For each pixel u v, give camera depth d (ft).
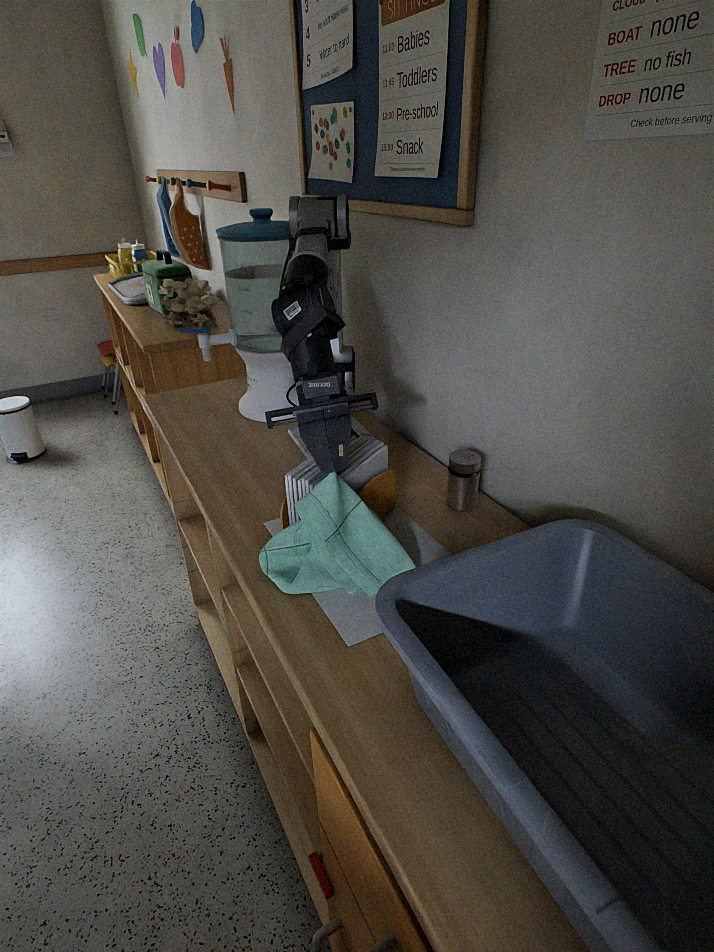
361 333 4.075
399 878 1.521
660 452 2.151
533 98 2.262
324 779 1.975
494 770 1.298
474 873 1.501
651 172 1.915
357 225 3.743
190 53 5.914
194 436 3.917
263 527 2.931
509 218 2.536
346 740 1.852
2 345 10.784
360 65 3.192
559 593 2.191
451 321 3.100
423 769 1.757
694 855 1.512
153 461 8.279
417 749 1.817
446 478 3.310
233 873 3.799
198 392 4.653
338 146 3.612
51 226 10.347
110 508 7.848
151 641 5.654
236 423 4.087
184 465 3.551
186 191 7.241
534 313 2.545
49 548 7.075
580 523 2.136
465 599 1.997
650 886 1.452
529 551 2.064
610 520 2.452
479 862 1.523
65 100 9.687
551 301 2.440
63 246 10.562
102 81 9.806
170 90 6.945
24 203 10.025
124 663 5.417
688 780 1.690
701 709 1.792
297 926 3.527
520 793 1.250
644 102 1.874
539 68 2.203
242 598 3.584
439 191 2.856
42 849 3.969
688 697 1.828
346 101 3.414
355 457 2.712
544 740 1.820
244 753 4.561
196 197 7.110
